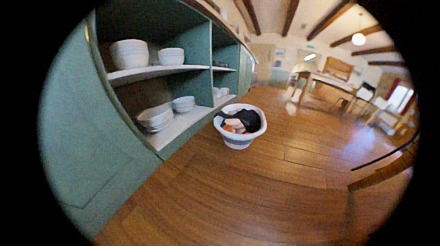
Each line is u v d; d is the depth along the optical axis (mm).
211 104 662
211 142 542
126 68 163
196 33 311
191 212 210
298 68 4234
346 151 396
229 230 160
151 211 172
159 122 367
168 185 289
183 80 603
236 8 736
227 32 405
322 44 1228
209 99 637
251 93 1771
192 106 587
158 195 239
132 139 193
